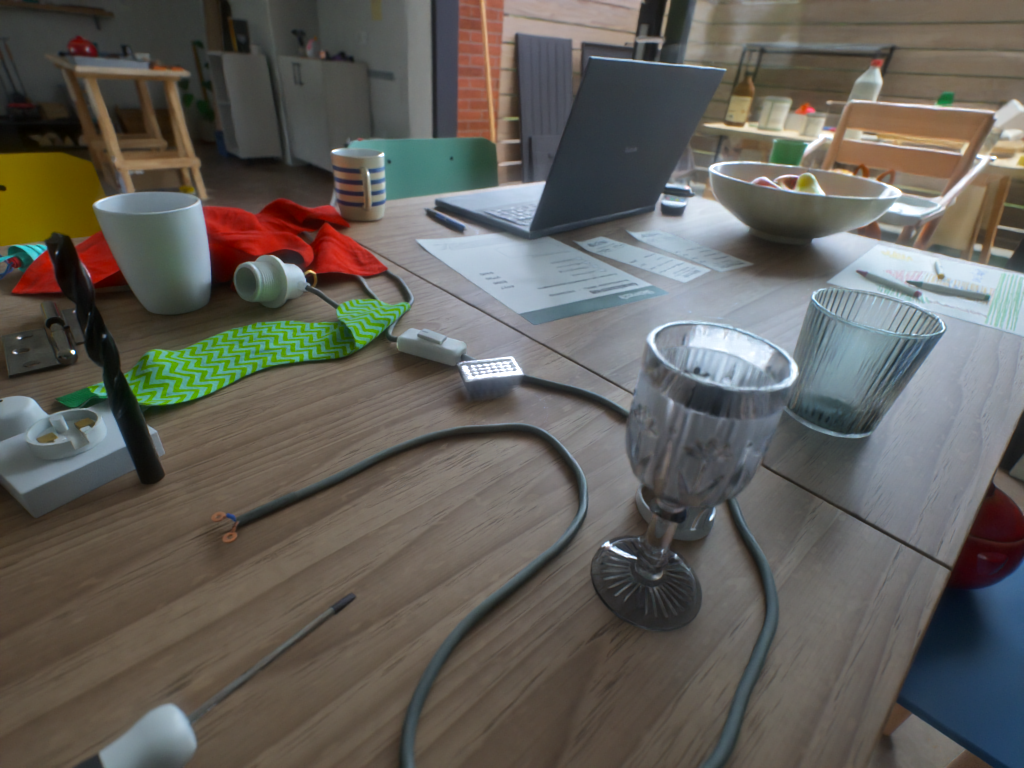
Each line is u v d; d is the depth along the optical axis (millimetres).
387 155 1171
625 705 223
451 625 249
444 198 926
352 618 249
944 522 329
